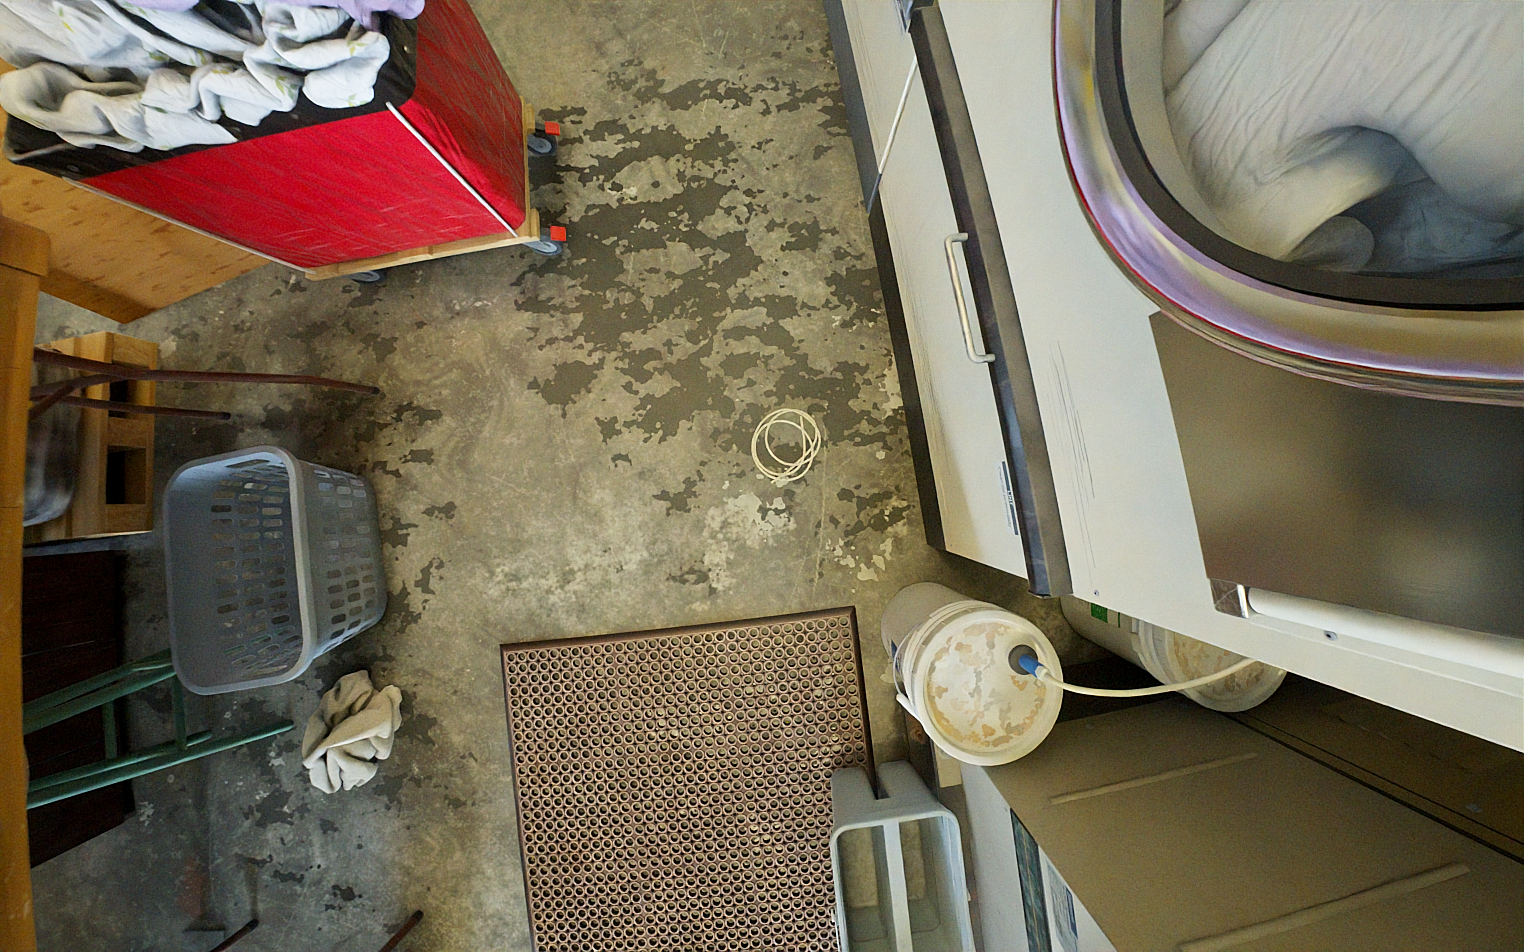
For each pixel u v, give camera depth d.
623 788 1.115
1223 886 0.495
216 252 1.195
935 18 0.682
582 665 1.148
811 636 1.167
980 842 0.856
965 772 0.903
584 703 1.138
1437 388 0.190
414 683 1.150
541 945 1.064
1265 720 0.773
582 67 1.358
